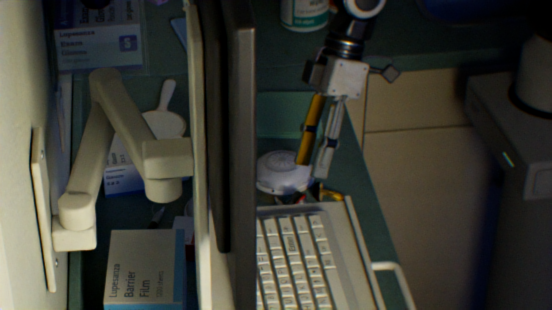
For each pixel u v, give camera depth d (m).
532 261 2.318
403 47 2.414
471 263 2.745
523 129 2.101
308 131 1.935
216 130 1.128
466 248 2.718
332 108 1.849
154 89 2.355
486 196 2.630
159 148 1.315
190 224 1.927
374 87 2.454
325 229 1.551
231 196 1.143
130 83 2.381
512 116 2.137
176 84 2.364
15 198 1.130
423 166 2.577
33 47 1.442
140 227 1.989
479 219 2.668
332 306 1.429
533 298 2.369
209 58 1.128
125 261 1.736
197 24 1.216
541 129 2.097
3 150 1.061
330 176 2.068
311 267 1.484
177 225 1.927
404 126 2.514
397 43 2.429
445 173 2.590
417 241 2.703
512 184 2.270
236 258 1.153
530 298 2.371
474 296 2.806
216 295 1.484
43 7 1.645
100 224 2.004
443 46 2.405
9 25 1.186
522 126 2.109
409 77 2.442
